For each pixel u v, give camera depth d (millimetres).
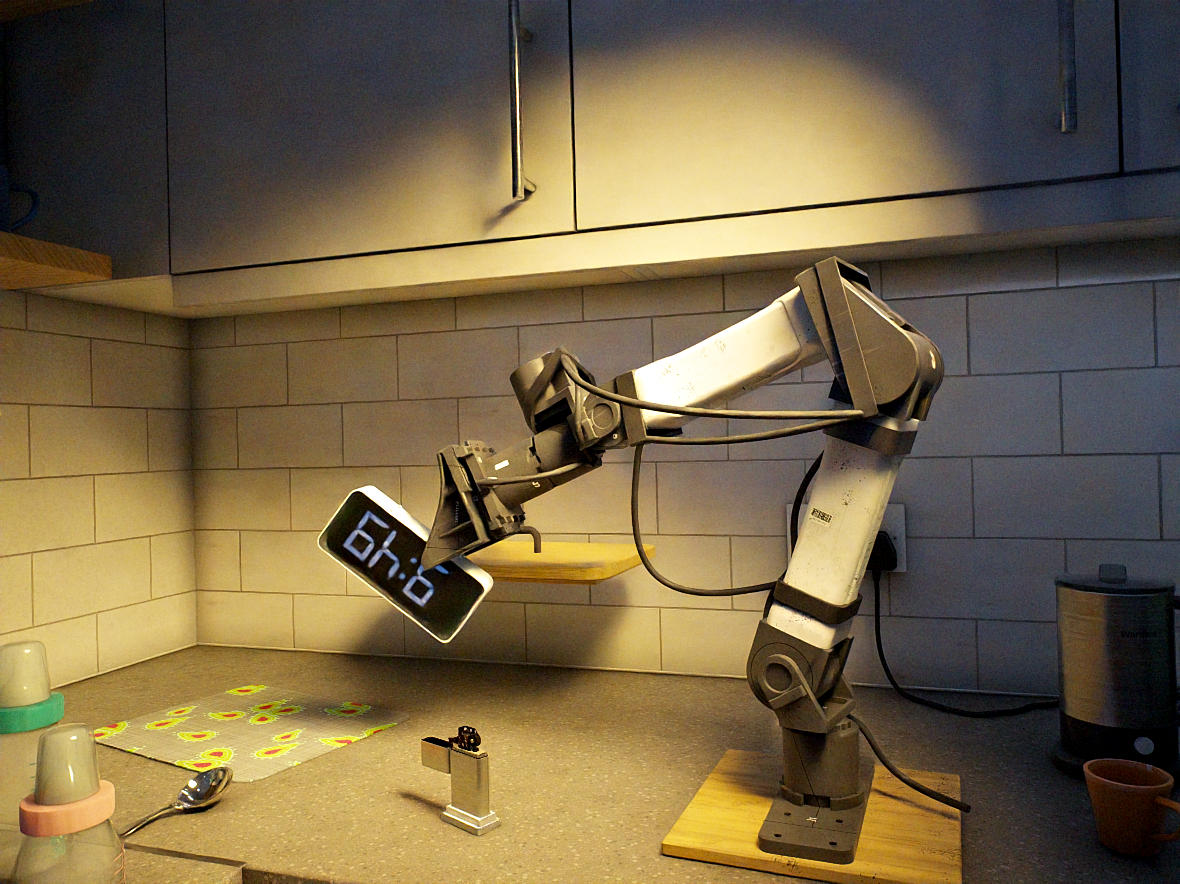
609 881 641
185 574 1436
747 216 859
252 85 1040
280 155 1027
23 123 1158
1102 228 960
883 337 661
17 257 944
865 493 691
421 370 1321
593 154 905
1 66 1168
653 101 885
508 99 935
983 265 1074
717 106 864
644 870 656
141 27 1095
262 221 1036
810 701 699
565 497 1248
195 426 1455
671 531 1199
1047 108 772
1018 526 1063
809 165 836
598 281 1205
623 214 895
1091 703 798
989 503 1073
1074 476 1043
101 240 1117
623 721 1004
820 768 707
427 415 1318
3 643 1139
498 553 1096
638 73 890
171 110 1078
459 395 1301
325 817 765
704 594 810
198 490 1454
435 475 1314
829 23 830
